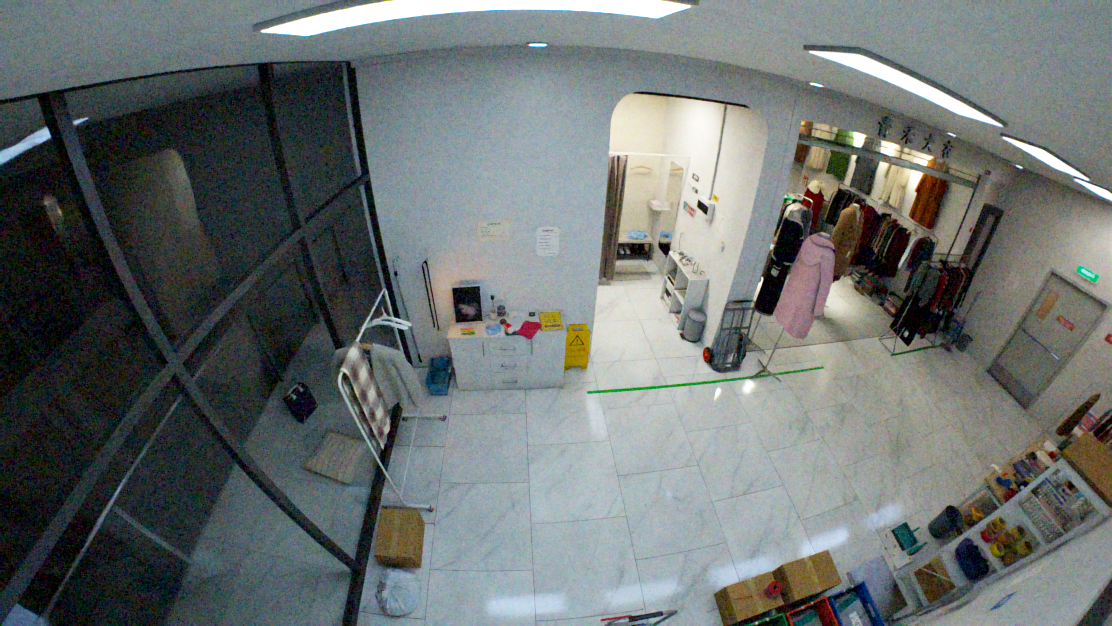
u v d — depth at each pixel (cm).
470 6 87.7
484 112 276.3
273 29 70.6
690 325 455.1
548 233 340.7
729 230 389.5
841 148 309.6
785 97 271.6
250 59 116.7
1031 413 274.4
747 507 272.1
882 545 212.2
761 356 438.3
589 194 321.6
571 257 356.2
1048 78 29.5
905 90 120.0
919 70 72.9
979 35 31.1
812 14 61.0
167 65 72.6
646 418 364.9
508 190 315.3
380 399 241.9
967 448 267.7
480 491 296.9
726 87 269.0
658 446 335.3
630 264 641.4
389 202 312.5
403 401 254.7
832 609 168.7
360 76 248.9
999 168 295.7
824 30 71.7
